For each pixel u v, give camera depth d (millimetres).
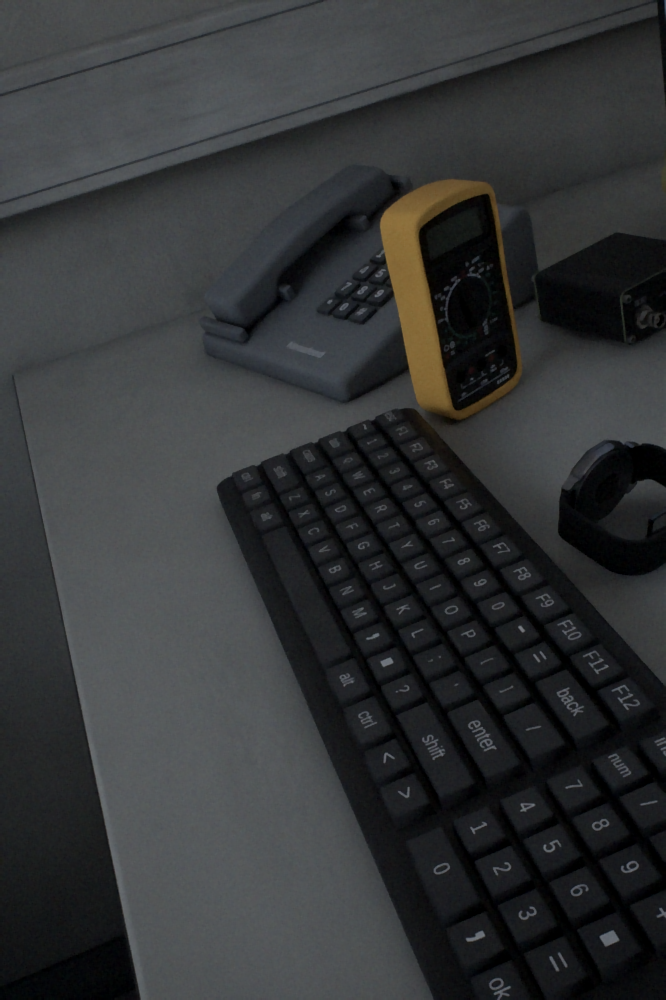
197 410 861
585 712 463
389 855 438
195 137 940
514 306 882
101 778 534
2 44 913
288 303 910
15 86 883
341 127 1022
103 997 1358
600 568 583
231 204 1021
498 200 1096
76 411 912
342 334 842
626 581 570
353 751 491
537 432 716
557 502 644
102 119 912
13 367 1023
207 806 502
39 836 1244
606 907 388
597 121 1093
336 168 1036
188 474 775
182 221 1014
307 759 513
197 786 514
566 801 428
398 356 825
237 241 1036
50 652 1154
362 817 459
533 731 463
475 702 486
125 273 1018
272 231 921
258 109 945
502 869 411
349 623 556
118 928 1332
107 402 913
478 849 422
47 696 1174
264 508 671
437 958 395
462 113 1050
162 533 715
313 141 1019
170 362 955
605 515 617
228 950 434
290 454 725
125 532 727
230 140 949
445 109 1044
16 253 983
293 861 464
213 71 922
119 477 795
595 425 707
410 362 744
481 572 561
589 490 594
